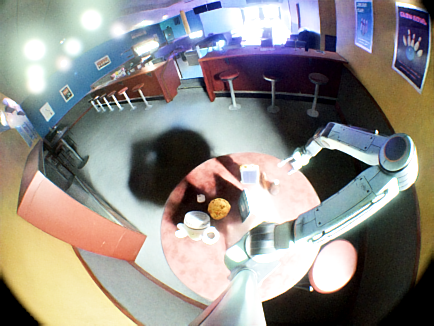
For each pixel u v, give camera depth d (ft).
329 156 5.473
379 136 0.427
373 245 1.714
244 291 0.298
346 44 4.577
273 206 1.832
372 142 0.467
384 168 0.317
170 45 22.193
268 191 2.015
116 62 26.303
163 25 34.562
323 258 1.572
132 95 15.173
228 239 1.665
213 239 1.659
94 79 22.490
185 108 11.403
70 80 17.594
